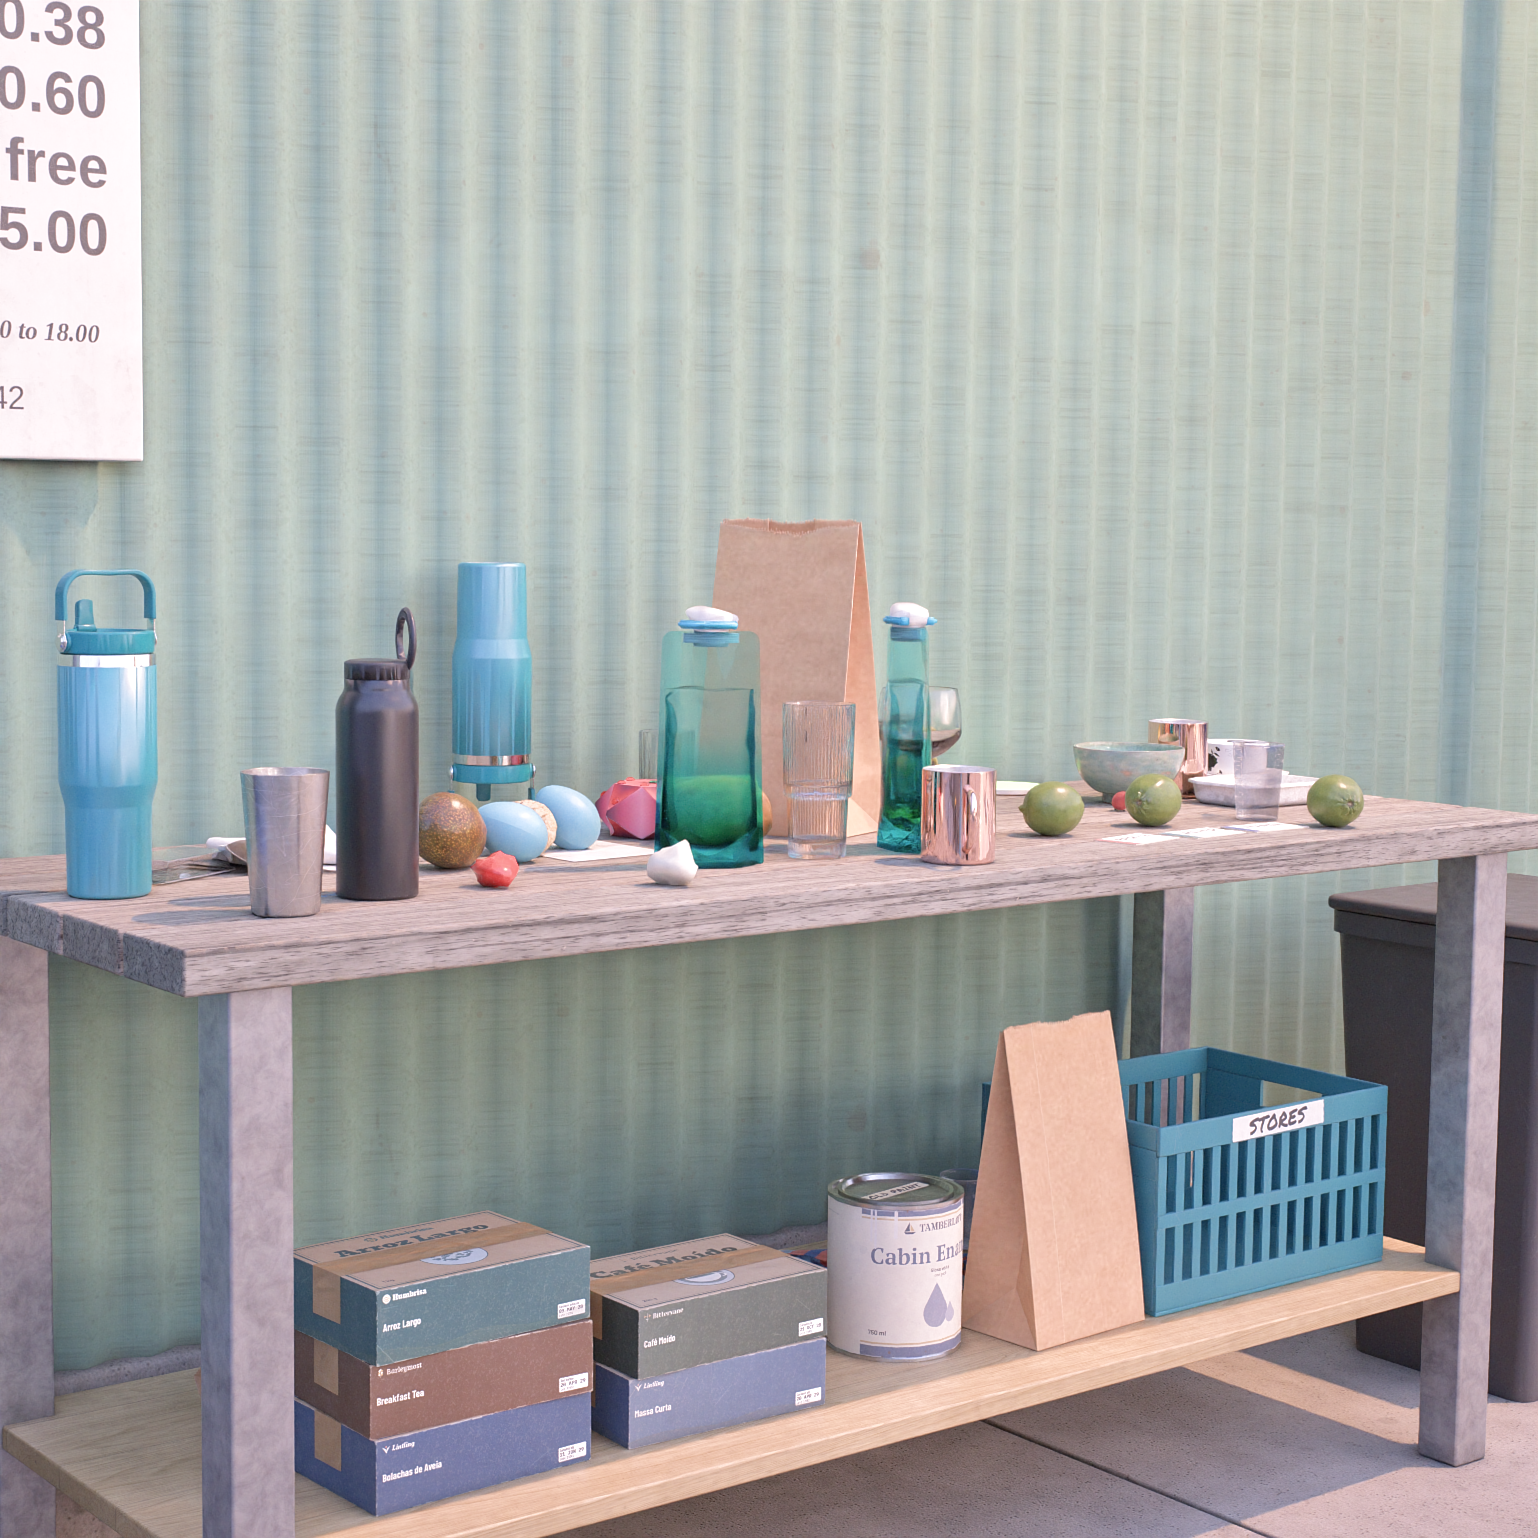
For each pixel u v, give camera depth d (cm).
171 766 281.9
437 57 294.1
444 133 295.0
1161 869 282.4
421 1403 243.4
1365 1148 324.4
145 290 274.3
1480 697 416.9
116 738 238.2
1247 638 383.3
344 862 241.8
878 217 333.2
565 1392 252.9
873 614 337.9
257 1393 223.2
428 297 296.2
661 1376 260.4
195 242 277.8
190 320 278.4
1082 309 356.6
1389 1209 364.1
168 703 280.9
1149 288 365.2
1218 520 377.3
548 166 304.2
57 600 237.9
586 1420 255.3
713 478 321.6
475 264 299.4
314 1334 247.3
